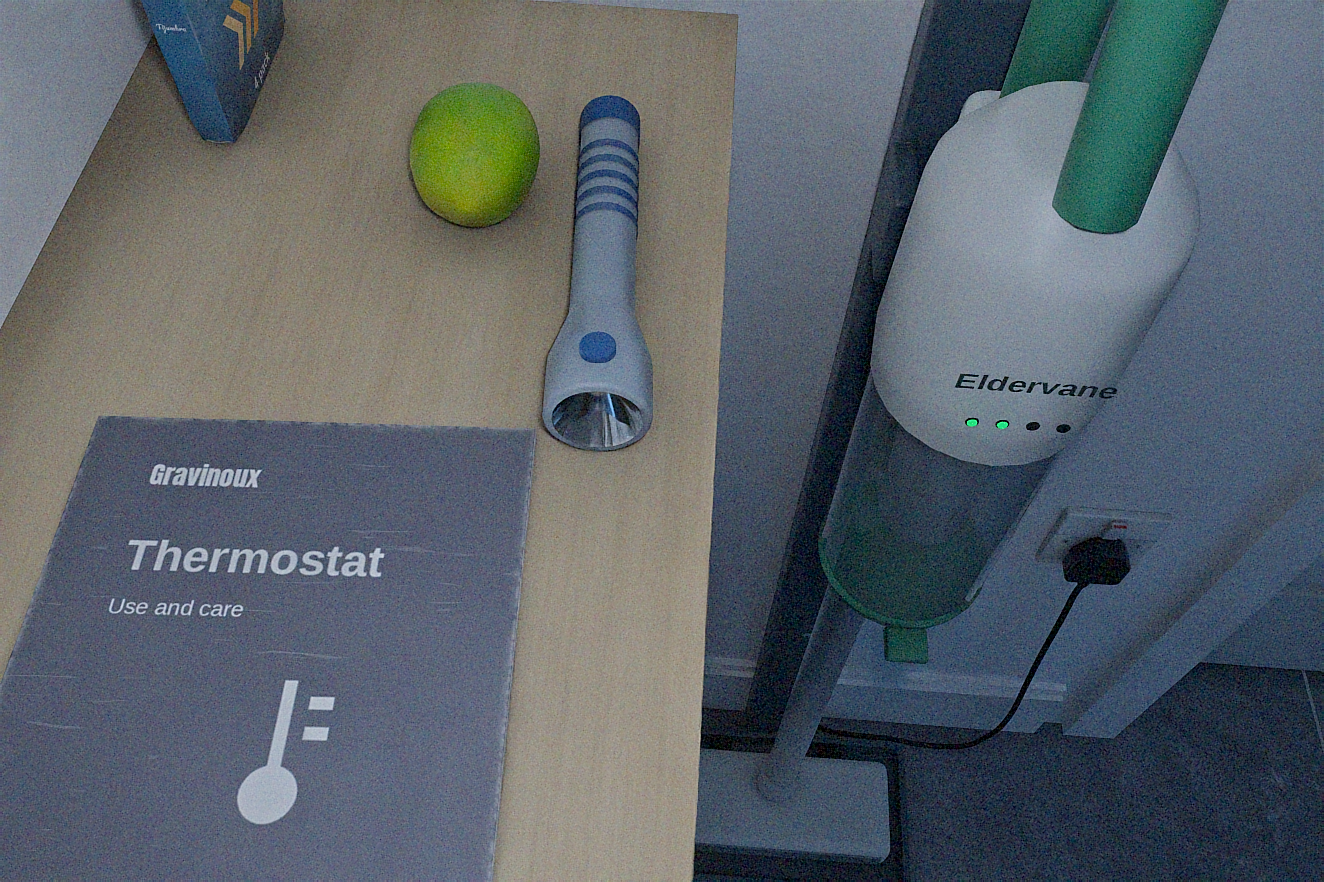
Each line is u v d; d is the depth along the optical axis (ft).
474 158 1.288
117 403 1.244
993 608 3.508
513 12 1.654
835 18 1.774
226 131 1.458
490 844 0.978
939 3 1.579
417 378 1.274
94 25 1.453
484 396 1.263
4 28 1.269
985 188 1.242
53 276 1.345
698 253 1.394
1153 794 4.158
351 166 1.464
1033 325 1.278
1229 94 1.842
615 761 1.035
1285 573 3.093
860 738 4.246
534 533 1.167
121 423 1.214
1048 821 4.092
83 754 1.013
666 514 1.184
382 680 1.059
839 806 3.930
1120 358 1.366
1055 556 3.137
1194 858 4.033
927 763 4.200
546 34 1.627
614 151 1.376
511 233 1.404
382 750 1.022
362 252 1.380
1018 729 4.254
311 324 1.314
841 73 1.861
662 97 1.556
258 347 1.293
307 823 0.984
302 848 0.972
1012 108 1.266
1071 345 1.299
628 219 1.321
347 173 1.456
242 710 1.039
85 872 0.957
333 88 1.548
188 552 1.129
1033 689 3.969
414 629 1.089
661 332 1.322
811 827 3.887
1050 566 3.250
